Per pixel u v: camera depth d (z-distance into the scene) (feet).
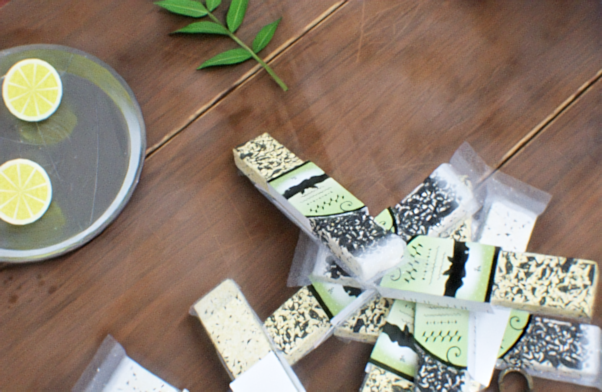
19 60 2.659
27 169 2.437
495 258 2.097
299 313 2.280
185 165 2.552
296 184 2.328
